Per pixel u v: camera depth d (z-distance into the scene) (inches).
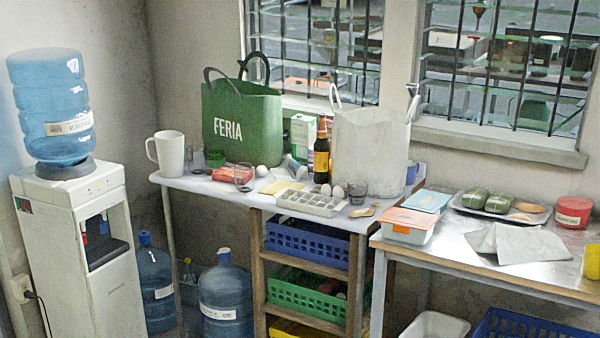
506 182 105.02
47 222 107.10
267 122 109.14
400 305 126.49
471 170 106.95
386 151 99.93
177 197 142.36
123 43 121.40
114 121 124.85
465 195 101.88
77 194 102.90
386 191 103.20
